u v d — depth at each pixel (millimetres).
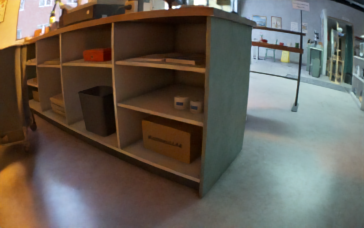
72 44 1566
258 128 2028
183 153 1250
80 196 1096
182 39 1611
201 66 989
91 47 1744
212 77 955
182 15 880
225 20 966
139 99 1347
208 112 988
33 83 2071
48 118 2042
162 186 1247
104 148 1572
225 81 1093
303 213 968
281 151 1616
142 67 1410
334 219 860
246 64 1353
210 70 925
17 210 846
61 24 1419
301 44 2400
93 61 1432
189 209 1072
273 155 1565
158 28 1451
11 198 918
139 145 1447
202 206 1093
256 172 1372
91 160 1461
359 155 1444
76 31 1561
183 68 992
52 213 920
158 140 1328
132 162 1441
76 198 1074
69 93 1660
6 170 1166
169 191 1207
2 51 1079
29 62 2127
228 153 1374
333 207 953
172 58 1076
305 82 4331
